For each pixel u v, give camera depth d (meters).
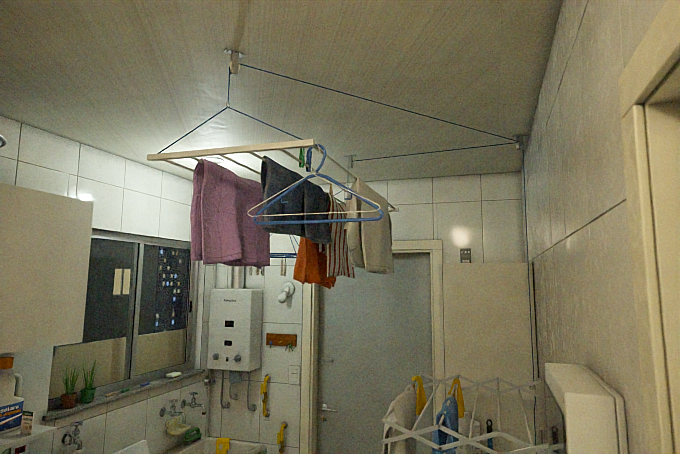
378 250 1.833
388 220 2.087
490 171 2.838
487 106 1.806
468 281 2.270
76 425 2.191
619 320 0.712
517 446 2.111
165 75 1.561
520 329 2.169
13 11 1.208
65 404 2.208
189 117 1.954
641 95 0.545
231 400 3.255
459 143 2.280
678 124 0.547
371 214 1.799
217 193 1.551
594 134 0.834
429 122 1.987
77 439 2.178
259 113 1.899
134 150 2.454
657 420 0.526
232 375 3.114
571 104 1.054
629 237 0.602
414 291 3.052
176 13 1.202
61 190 2.221
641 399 0.621
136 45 1.367
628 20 0.621
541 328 1.912
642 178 0.556
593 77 0.829
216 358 3.120
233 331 3.131
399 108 1.751
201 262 3.317
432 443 1.281
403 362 3.015
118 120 2.001
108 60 1.462
